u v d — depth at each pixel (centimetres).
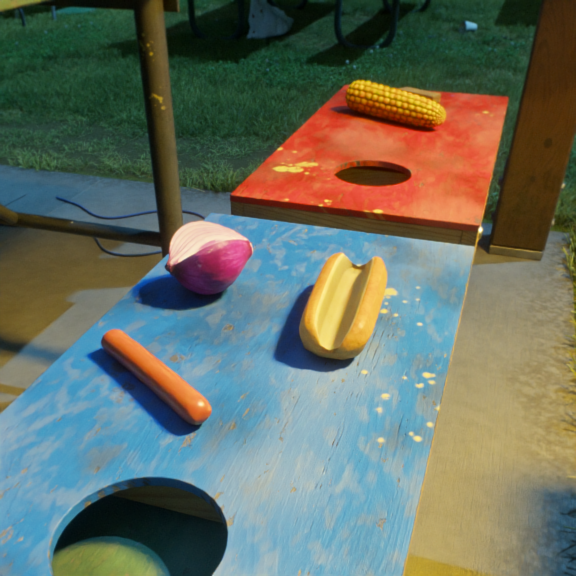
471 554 101.0
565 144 161.0
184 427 47.5
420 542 102.9
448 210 79.0
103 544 45.9
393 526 40.1
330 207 80.0
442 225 77.0
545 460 117.5
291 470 43.9
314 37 447.5
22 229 197.1
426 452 45.3
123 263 179.2
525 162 166.3
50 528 40.0
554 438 122.1
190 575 43.8
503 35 451.0
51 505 41.5
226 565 37.8
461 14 510.2
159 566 44.4
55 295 165.3
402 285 64.2
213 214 78.2
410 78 336.2
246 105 294.4
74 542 46.0
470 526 105.4
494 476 114.3
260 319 59.2
